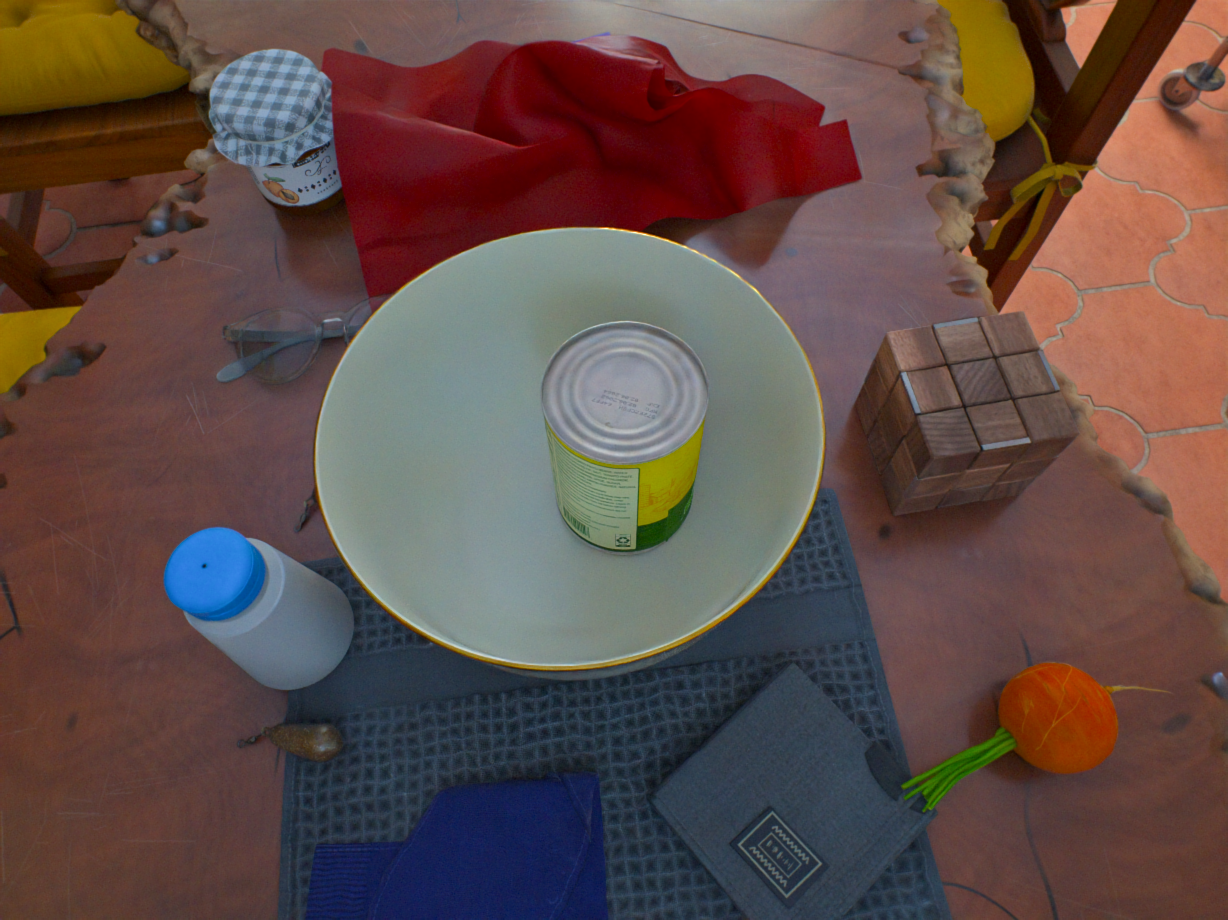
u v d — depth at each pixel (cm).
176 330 55.6
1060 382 52.1
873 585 46.7
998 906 39.8
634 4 68.3
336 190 58.1
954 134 61.2
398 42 67.1
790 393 41.0
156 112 109.9
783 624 45.7
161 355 54.8
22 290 132.0
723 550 44.9
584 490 40.3
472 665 45.2
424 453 47.1
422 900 40.0
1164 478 132.5
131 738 44.4
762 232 57.7
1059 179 100.5
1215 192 157.0
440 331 45.4
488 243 43.7
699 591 43.9
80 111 110.4
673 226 58.2
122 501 50.3
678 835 40.3
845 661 44.7
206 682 45.5
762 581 34.4
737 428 46.7
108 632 46.9
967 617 45.8
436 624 39.7
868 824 40.1
